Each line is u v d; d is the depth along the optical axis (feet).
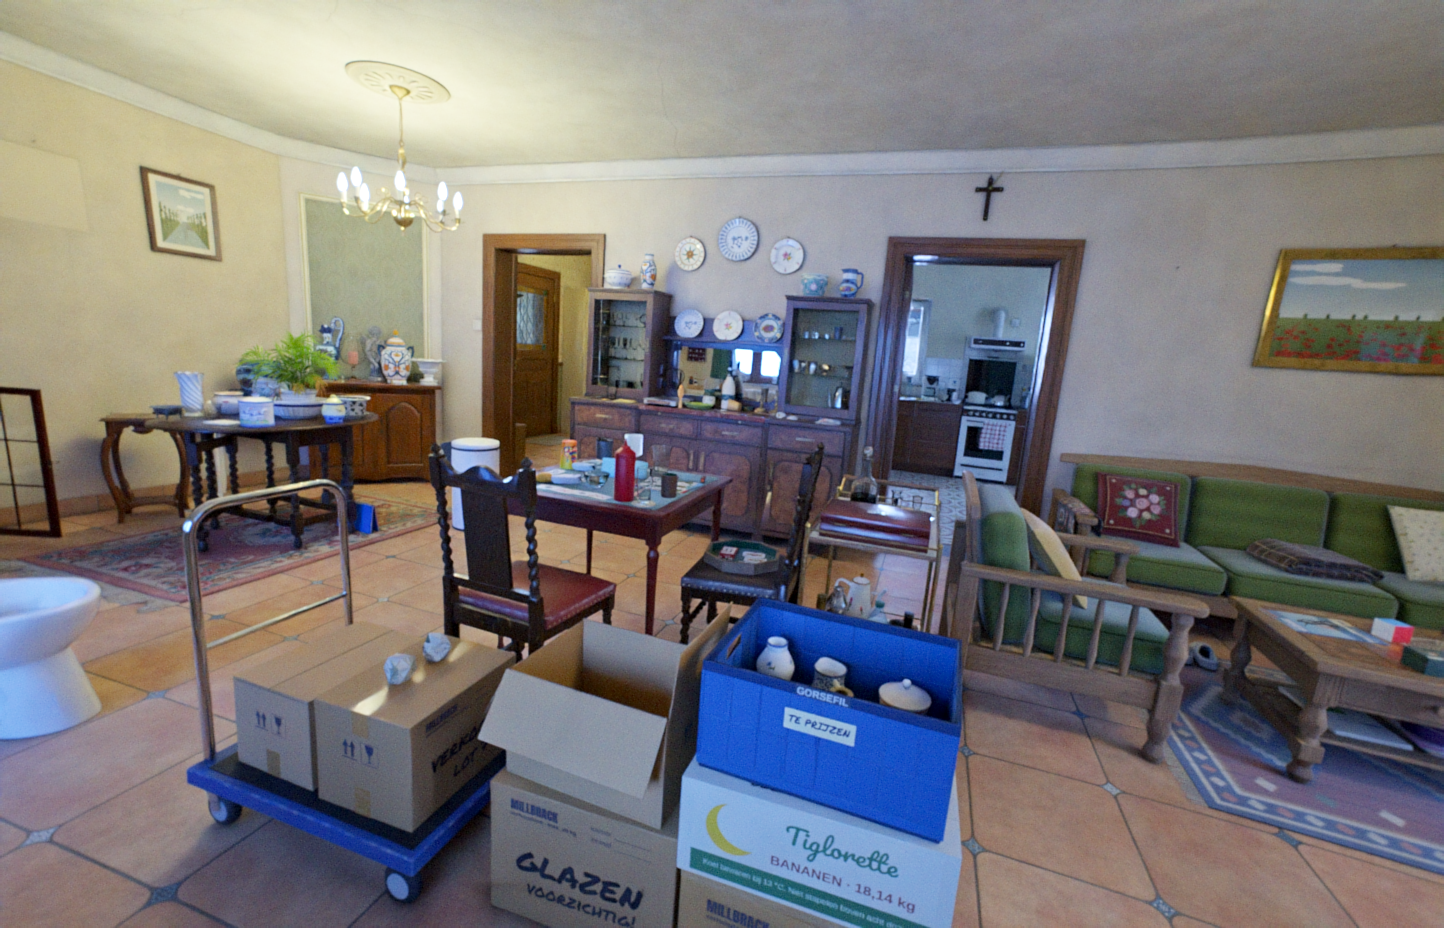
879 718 3.405
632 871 4.132
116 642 7.875
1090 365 12.459
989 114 10.581
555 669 4.920
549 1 8.079
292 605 9.182
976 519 7.891
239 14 9.209
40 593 6.652
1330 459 11.417
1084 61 8.619
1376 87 9.029
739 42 8.770
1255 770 6.934
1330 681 6.524
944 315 25.090
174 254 13.471
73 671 6.398
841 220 13.648
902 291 13.920
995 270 24.204
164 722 6.402
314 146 15.302
